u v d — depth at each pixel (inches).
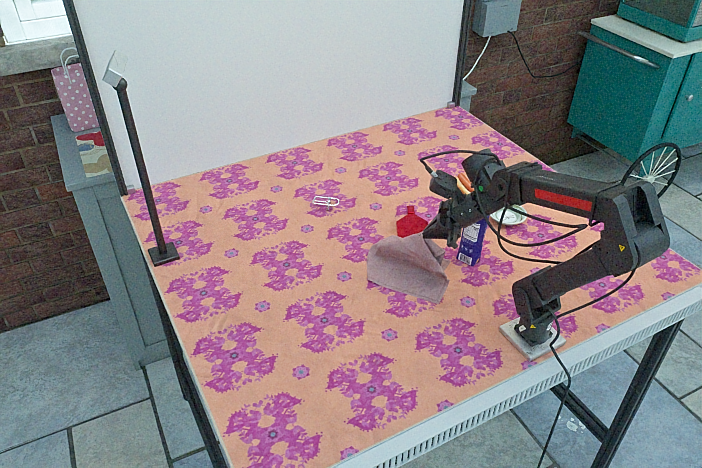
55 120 76.89
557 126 125.74
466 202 45.49
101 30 52.91
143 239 56.59
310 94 67.06
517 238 56.74
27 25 72.33
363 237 56.85
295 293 50.91
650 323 48.40
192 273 52.87
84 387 85.21
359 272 52.99
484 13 97.11
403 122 74.72
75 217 88.11
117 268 74.88
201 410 72.29
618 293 50.93
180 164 64.12
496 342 46.67
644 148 108.43
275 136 67.95
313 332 47.47
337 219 59.05
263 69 62.57
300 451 39.34
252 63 61.59
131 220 58.91
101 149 71.11
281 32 61.22
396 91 72.73
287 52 62.80
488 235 57.09
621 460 76.43
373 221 58.80
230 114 63.65
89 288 96.41
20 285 90.39
